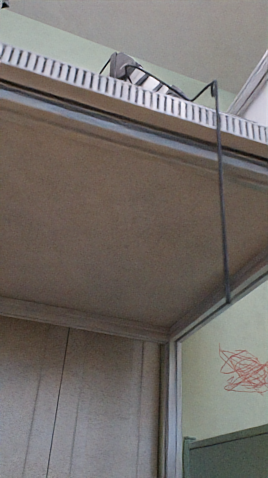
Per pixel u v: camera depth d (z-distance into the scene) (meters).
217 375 1.694
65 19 2.363
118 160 0.826
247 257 1.092
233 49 2.443
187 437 1.485
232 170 0.761
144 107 0.692
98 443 1.458
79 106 0.704
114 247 1.097
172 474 1.293
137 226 1.009
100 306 1.416
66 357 1.561
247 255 1.084
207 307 1.277
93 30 2.405
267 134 0.757
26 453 1.376
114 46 2.477
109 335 1.660
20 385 1.464
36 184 0.905
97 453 1.442
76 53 2.362
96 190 0.907
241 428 1.620
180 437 1.354
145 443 1.510
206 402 1.623
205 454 1.359
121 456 1.463
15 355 1.506
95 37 2.439
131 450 1.487
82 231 1.044
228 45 2.425
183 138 0.745
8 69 0.651
